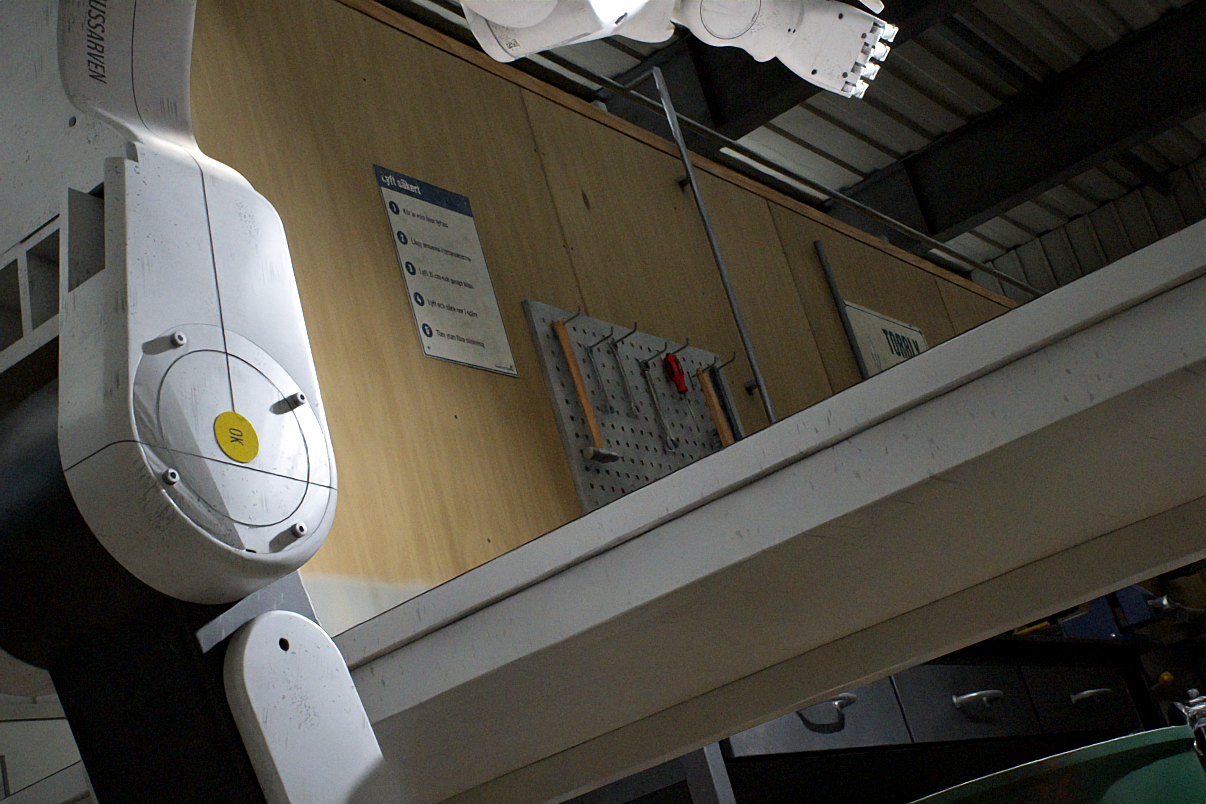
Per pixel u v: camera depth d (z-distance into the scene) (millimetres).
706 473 1207
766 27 1593
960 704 2921
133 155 974
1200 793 2012
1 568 925
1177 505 1707
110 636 941
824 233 5358
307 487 964
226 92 3140
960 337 1113
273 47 3323
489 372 3455
